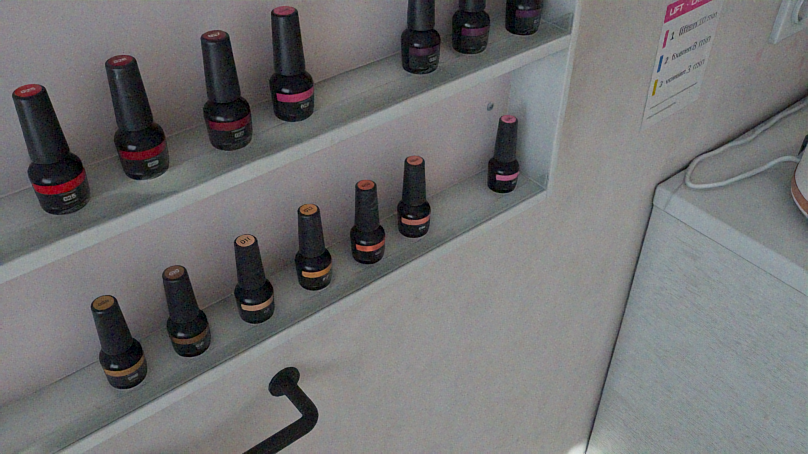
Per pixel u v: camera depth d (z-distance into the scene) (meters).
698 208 0.914
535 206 0.794
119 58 0.396
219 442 0.658
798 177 0.900
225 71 0.424
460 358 0.858
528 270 0.855
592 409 1.231
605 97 0.773
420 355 0.799
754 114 1.039
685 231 0.946
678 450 1.121
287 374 0.665
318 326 0.664
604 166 0.845
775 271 0.863
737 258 0.901
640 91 0.811
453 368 0.860
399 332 0.751
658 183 0.956
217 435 0.651
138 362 0.492
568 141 0.770
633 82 0.793
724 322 0.956
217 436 0.652
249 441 0.685
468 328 0.835
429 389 0.849
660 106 0.855
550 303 0.934
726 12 0.843
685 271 0.972
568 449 1.256
